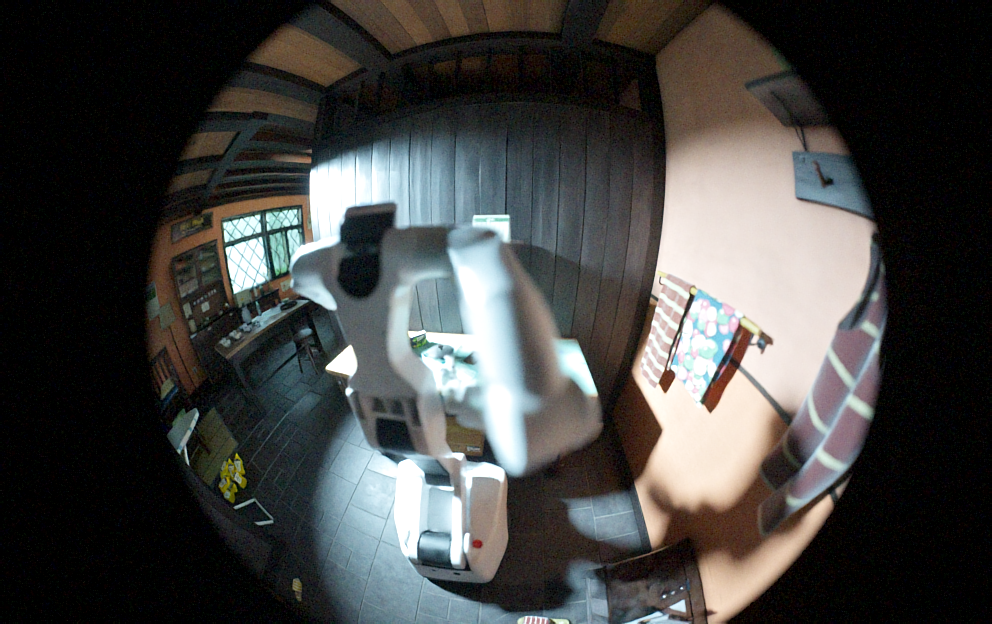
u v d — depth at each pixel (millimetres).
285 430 1020
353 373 387
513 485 1084
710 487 416
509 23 414
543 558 646
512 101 716
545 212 949
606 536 720
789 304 268
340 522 604
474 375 899
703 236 637
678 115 556
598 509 892
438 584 452
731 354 455
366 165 836
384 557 514
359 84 606
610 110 700
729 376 497
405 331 451
